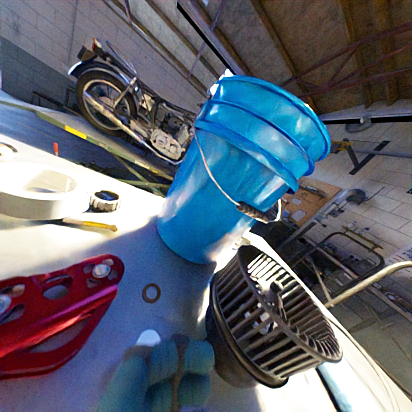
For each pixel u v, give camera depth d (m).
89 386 0.123
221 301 0.174
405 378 1.343
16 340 0.102
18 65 2.444
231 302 0.161
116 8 3.805
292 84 3.338
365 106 2.870
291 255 2.572
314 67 2.615
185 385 0.076
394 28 1.719
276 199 0.267
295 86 3.346
